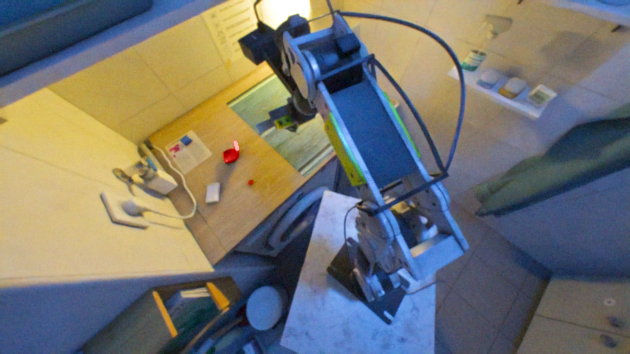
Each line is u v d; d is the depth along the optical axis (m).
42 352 0.285
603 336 0.802
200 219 0.644
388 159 0.200
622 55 0.584
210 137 0.799
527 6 0.653
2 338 0.226
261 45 0.334
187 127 0.830
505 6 0.688
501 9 0.699
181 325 0.519
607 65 0.614
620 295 0.878
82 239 0.298
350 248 0.594
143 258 0.374
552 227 1.080
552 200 0.989
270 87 0.912
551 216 1.045
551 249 1.171
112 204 0.397
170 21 0.363
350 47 0.199
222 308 0.521
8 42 0.274
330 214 0.654
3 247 0.214
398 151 0.203
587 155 0.719
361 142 0.202
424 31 0.222
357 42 0.201
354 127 0.204
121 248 0.348
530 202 0.983
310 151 0.739
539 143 0.874
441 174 0.203
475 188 1.238
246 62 0.929
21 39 0.280
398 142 0.205
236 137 0.791
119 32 0.332
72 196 0.343
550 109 0.776
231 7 0.740
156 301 0.366
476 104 0.957
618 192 0.789
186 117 0.857
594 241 0.971
